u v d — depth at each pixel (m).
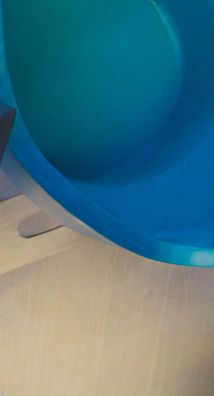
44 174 0.098
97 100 0.180
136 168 0.187
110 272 0.196
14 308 0.180
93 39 0.176
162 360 0.211
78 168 0.180
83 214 0.101
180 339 0.214
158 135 0.193
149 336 0.207
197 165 0.169
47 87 0.171
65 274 0.188
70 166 0.179
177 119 0.193
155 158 0.186
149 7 0.184
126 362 0.203
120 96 0.184
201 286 0.216
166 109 0.193
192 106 0.188
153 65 0.188
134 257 0.200
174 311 0.211
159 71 0.190
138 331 0.204
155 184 0.165
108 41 0.179
